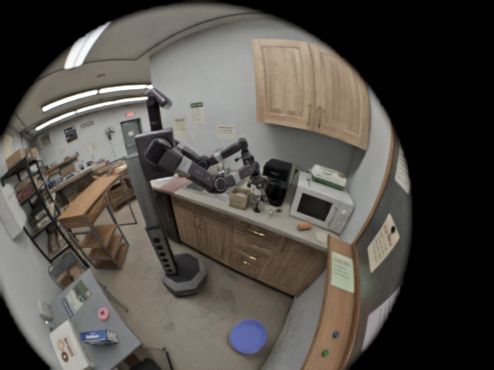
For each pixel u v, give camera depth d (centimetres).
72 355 30.8
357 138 43.7
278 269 114.4
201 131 150.3
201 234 158.6
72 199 335.5
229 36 60.4
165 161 56.5
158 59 110.6
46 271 96.6
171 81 126.7
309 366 18.7
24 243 73.2
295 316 91.5
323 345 22.6
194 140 163.3
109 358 41.5
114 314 64.5
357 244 45.6
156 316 125.1
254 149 126.7
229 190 158.6
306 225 82.0
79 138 328.2
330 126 53.9
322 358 18.7
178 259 155.4
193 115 142.7
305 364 19.8
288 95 60.2
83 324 54.6
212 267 172.7
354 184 63.5
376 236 29.5
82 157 364.9
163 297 143.6
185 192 138.9
